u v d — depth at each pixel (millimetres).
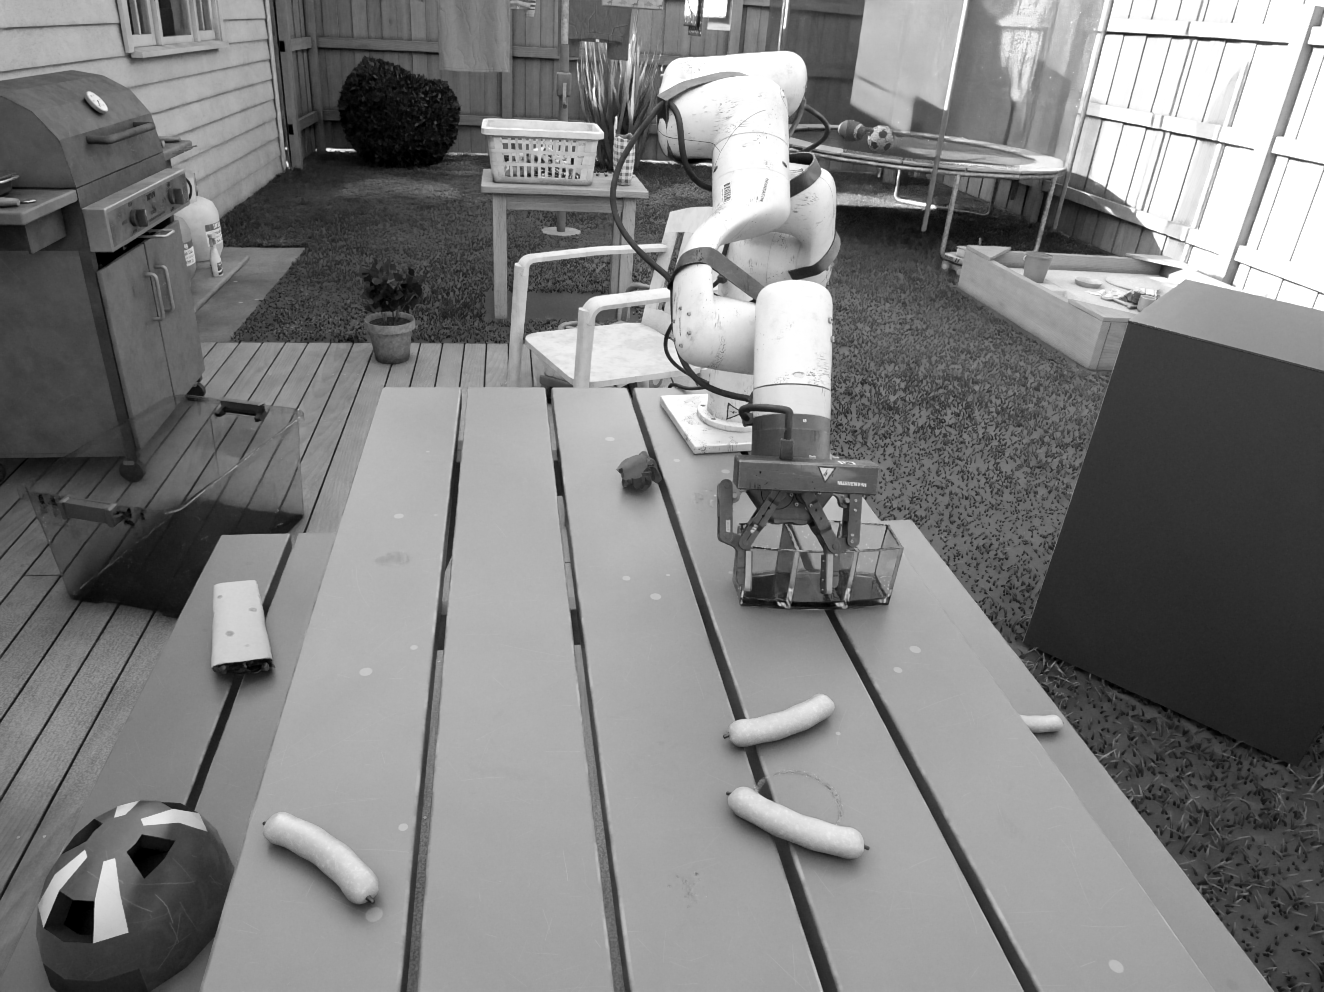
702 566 1068
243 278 4500
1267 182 5056
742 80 926
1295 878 1566
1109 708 1968
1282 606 1727
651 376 2476
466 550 1064
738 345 875
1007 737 836
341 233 5437
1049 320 4378
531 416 1426
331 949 601
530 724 812
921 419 3405
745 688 876
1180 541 1820
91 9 3823
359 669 862
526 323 4042
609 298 2267
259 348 3620
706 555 1090
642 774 767
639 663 900
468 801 727
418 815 722
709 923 641
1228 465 1711
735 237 930
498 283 4070
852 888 676
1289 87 4794
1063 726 1278
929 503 2793
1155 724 1928
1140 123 6053
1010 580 2406
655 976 602
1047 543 2585
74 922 897
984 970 619
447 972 593
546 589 1004
